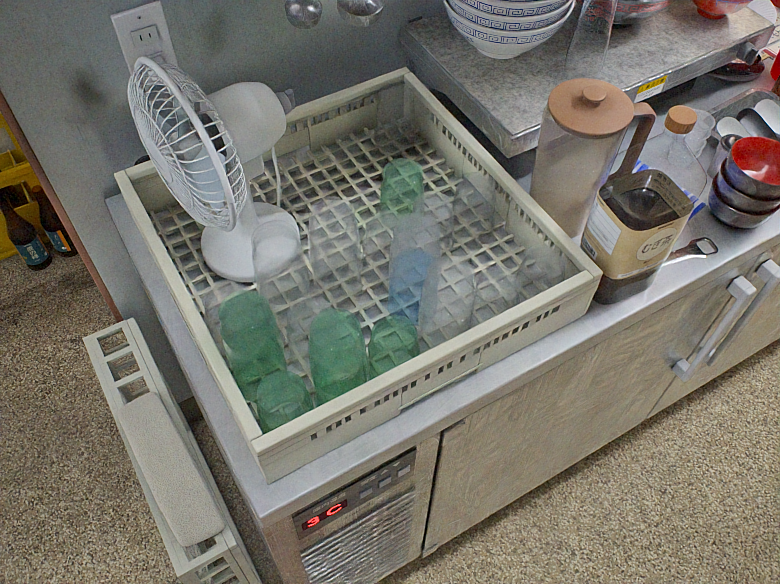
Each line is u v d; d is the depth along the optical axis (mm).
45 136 1019
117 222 1109
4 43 897
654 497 1678
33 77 948
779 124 1236
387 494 1062
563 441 1377
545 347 982
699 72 1187
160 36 988
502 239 1081
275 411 914
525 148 1080
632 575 1575
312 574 1151
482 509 1440
